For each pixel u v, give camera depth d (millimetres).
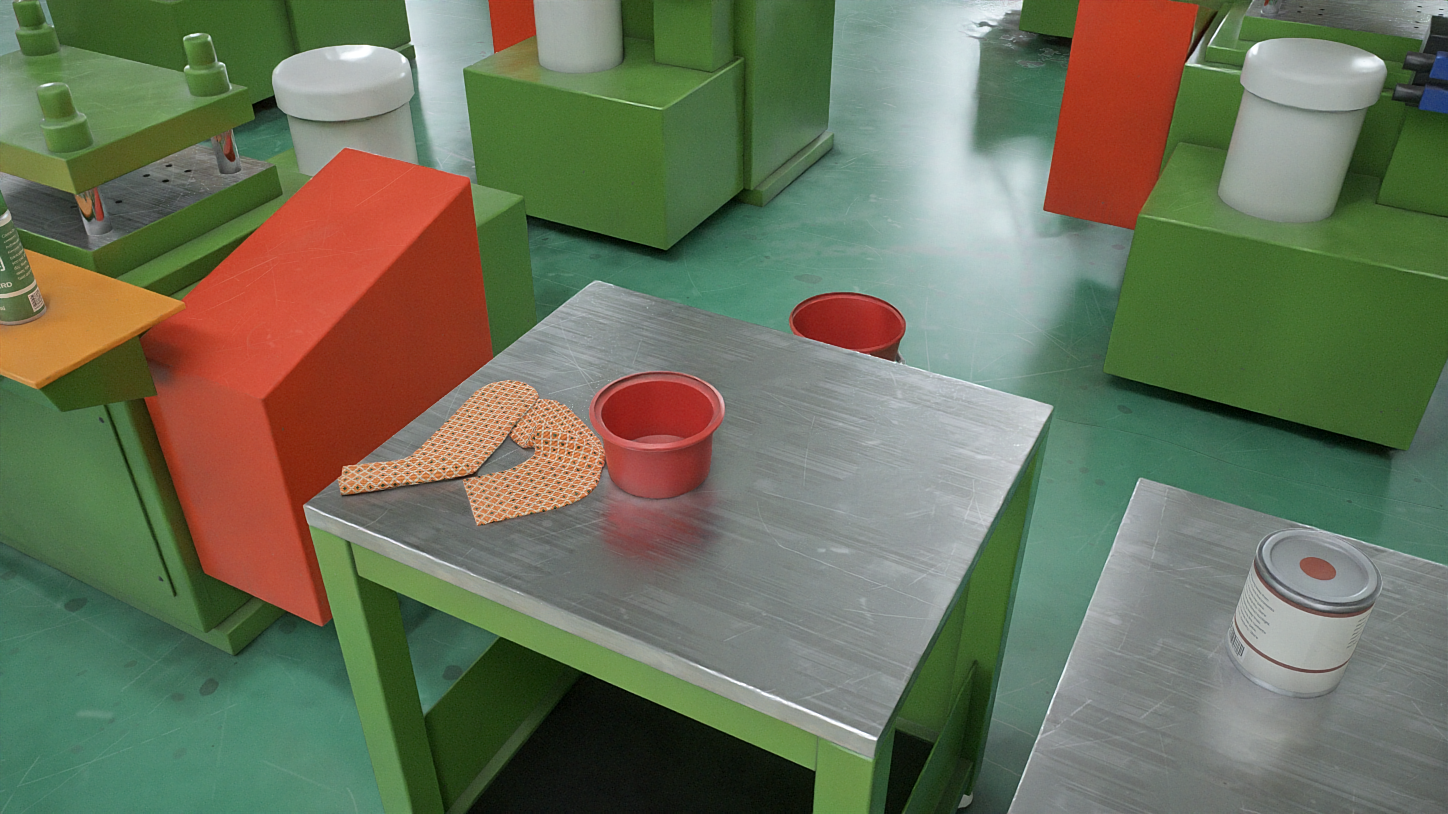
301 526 1904
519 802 1806
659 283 3448
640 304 1747
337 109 2411
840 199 3929
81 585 2396
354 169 2107
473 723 1791
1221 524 1341
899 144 4321
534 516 1347
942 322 3271
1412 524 2570
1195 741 1087
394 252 1938
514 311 2860
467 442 1456
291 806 1964
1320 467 2736
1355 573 1101
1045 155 4243
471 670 1742
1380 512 2603
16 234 1650
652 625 1206
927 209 3868
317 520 1363
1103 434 2840
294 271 1938
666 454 1331
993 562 1643
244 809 1958
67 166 1813
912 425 1497
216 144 2095
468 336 2166
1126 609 1228
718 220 3794
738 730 1190
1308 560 1115
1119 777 1054
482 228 2656
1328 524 2569
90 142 1850
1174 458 2762
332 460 1927
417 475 1386
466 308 2137
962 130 4436
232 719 2114
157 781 2004
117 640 2271
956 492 1386
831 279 3473
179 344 1854
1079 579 2423
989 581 1665
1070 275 3499
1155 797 1037
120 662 2225
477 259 2126
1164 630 1203
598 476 1403
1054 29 5171
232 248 2052
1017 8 5735
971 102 4679
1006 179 4068
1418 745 1085
